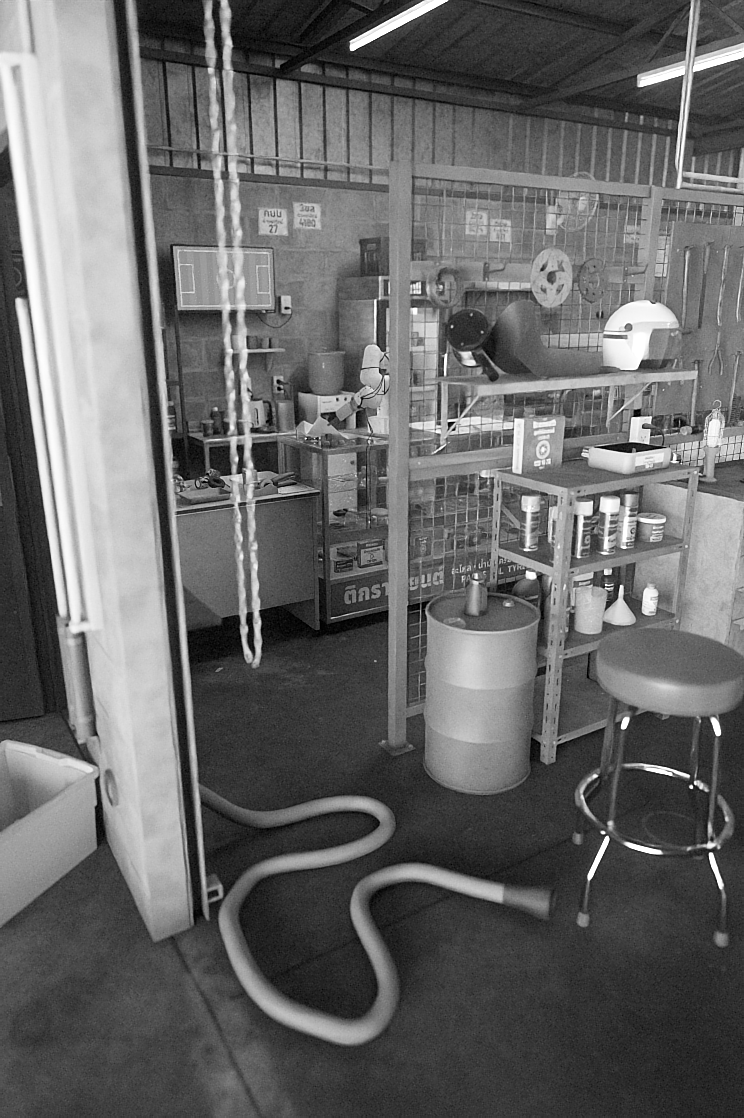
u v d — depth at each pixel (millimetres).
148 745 1933
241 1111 1649
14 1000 1917
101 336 1635
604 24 5399
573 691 3214
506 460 2904
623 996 1917
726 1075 1719
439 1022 1851
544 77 6222
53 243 1687
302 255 5737
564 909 2194
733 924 2137
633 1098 1670
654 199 2934
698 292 3138
